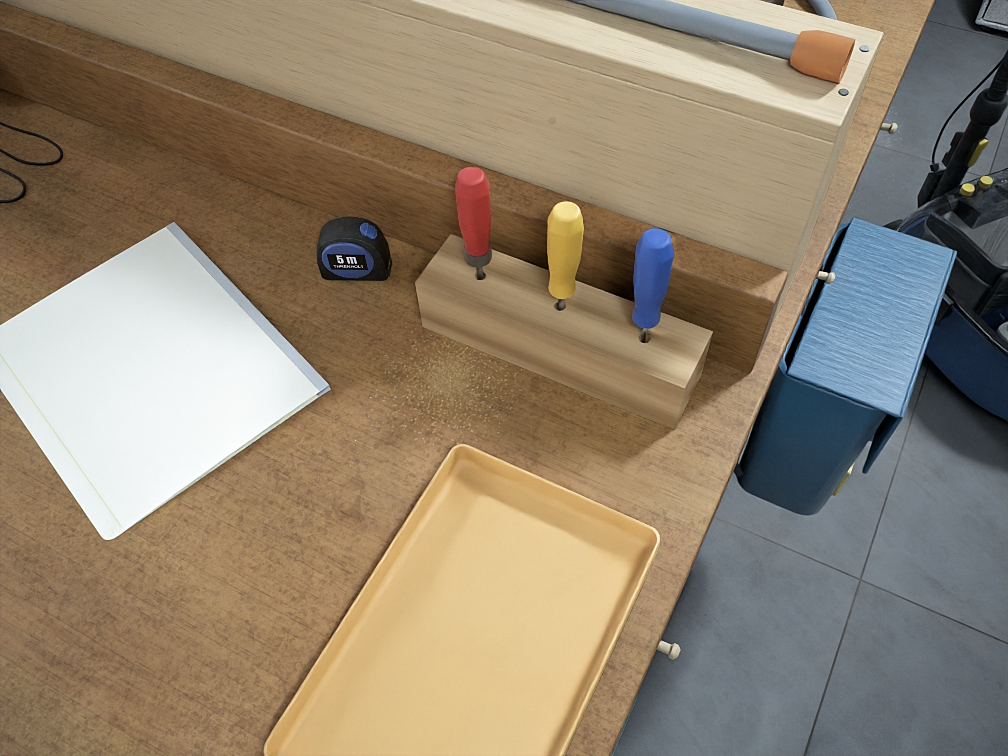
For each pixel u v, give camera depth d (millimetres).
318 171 957
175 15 947
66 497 818
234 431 845
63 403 873
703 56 723
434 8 773
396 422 853
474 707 700
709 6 761
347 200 973
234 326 914
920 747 1519
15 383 890
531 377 878
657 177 798
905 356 1049
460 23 771
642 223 840
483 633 733
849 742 1526
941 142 2354
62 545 791
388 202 940
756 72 710
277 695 712
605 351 807
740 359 862
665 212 826
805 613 1654
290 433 850
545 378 877
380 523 794
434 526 788
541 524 786
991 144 2344
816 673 1593
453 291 852
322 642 736
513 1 773
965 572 1690
